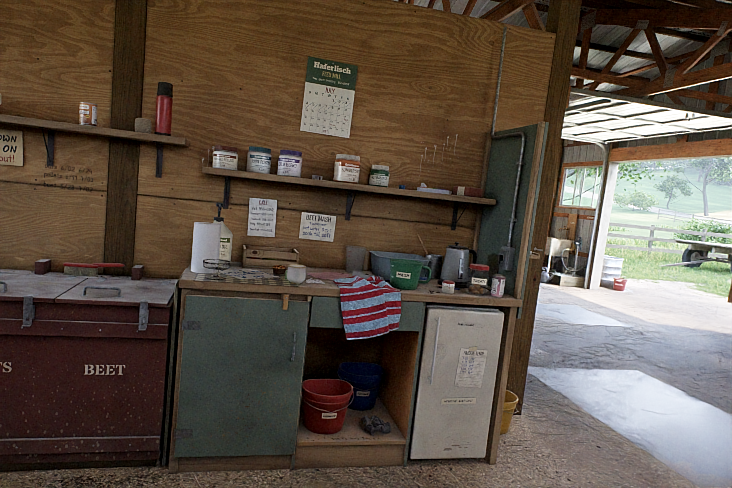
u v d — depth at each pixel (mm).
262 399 2394
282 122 2852
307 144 2899
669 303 9292
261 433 2414
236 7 2722
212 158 2791
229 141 2800
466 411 2670
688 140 8257
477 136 3131
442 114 3062
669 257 20239
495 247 2966
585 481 2700
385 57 2939
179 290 2392
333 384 2764
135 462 2385
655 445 3232
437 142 3077
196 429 2340
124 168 2696
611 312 7739
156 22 2643
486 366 2663
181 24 2671
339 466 2561
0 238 2607
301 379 2426
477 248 3187
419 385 2593
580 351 5291
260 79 2796
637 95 6214
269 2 2757
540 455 2930
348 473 2523
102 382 2276
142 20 2627
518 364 3407
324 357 3087
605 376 4533
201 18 2690
